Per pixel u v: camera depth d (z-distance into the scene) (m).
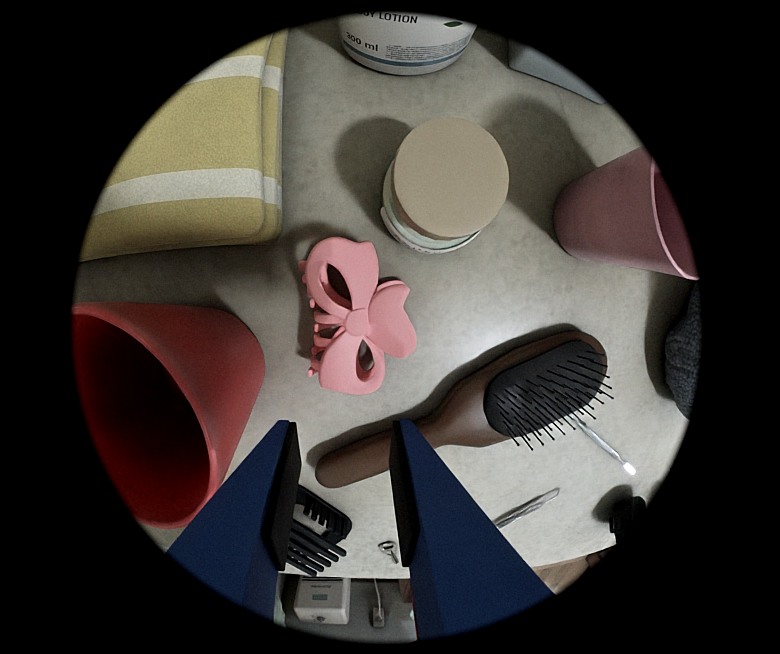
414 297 0.184
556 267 0.184
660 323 0.198
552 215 0.176
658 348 0.203
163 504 0.116
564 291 0.188
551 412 0.184
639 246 0.113
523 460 0.218
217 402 0.105
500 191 0.120
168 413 0.169
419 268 0.180
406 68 0.142
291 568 0.235
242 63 0.111
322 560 0.198
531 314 0.191
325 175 0.165
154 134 0.110
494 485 0.222
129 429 0.140
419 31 0.110
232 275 0.175
